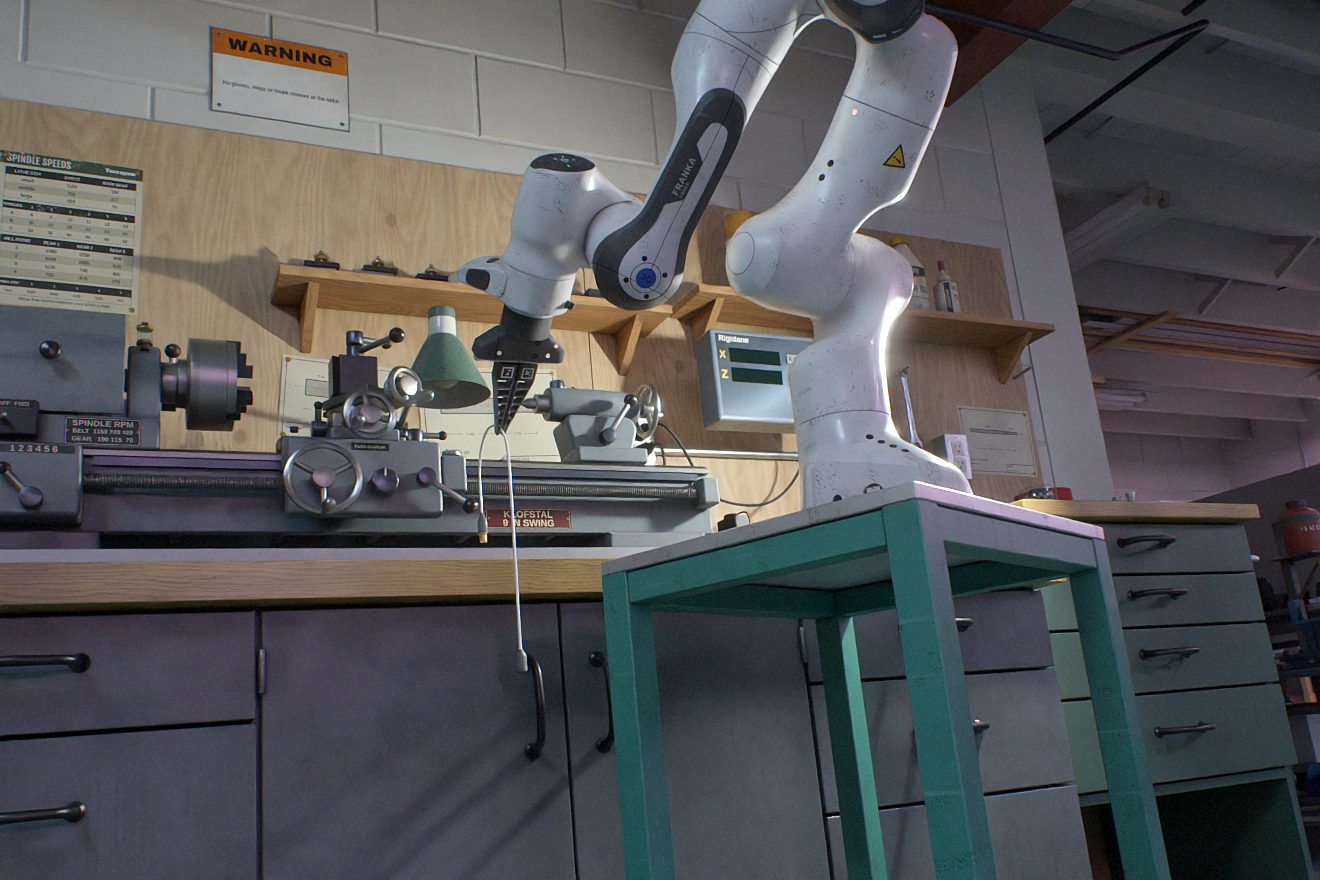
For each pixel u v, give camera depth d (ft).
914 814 5.195
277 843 3.999
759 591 4.421
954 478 3.828
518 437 7.000
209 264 6.450
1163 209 13.130
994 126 9.860
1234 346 18.896
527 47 7.901
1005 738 5.543
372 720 4.253
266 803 4.018
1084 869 5.540
